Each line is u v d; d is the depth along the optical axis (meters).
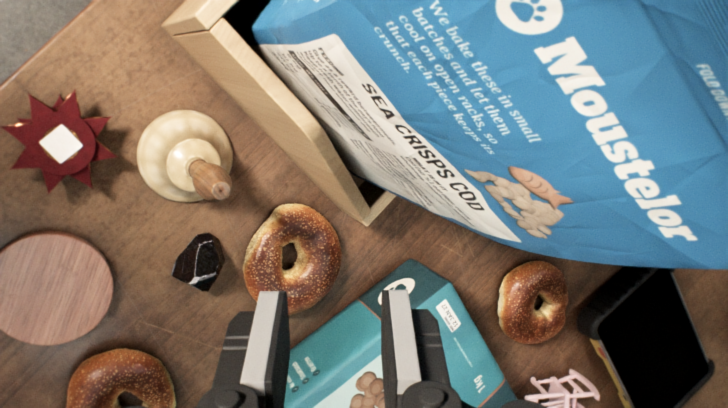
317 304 0.659
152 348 0.603
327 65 0.329
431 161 0.344
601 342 0.778
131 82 0.541
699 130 0.230
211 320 0.618
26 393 0.568
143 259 0.580
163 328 0.602
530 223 0.340
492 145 0.291
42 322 0.548
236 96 0.533
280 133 0.510
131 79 0.540
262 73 0.393
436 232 0.693
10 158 0.520
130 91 0.542
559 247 0.346
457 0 0.233
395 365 0.141
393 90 0.303
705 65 0.202
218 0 0.373
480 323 0.746
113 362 0.566
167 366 0.612
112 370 0.564
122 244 0.570
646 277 0.780
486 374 0.648
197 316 0.612
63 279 0.547
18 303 0.537
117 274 0.574
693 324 0.840
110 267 0.570
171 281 0.594
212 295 0.613
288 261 0.635
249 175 0.599
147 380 0.579
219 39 0.378
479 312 0.742
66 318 0.555
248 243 0.614
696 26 0.191
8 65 1.115
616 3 0.204
